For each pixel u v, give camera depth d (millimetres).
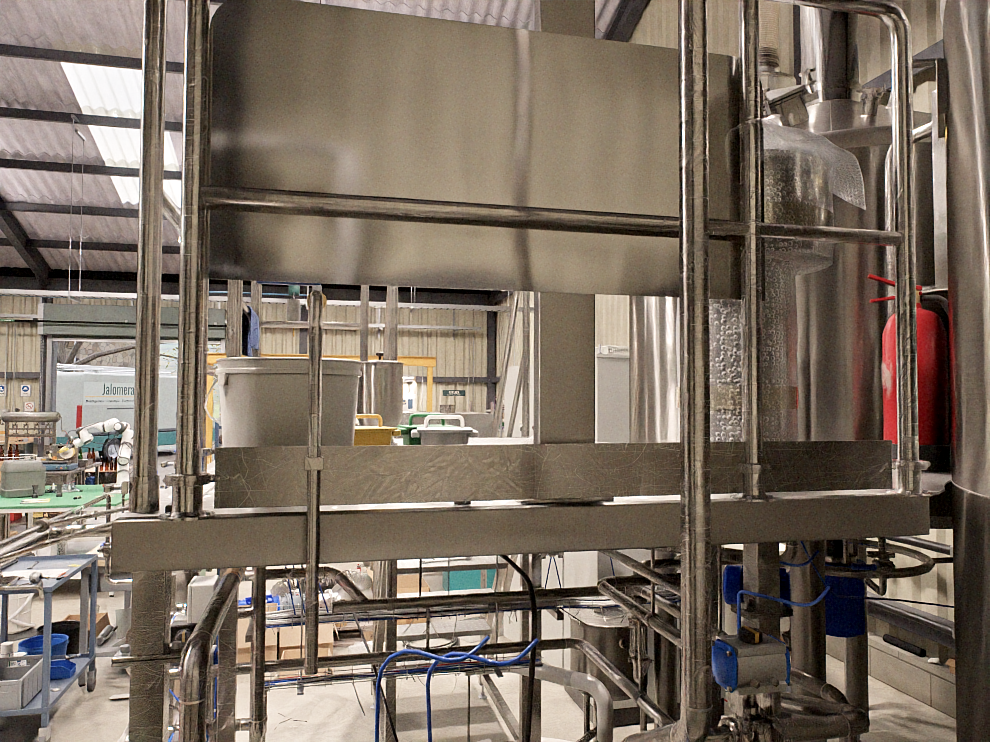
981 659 1362
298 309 9606
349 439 1428
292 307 9560
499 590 4187
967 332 1423
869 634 4974
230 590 1414
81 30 8817
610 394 4165
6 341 13713
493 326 15947
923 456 1948
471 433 1778
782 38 6102
